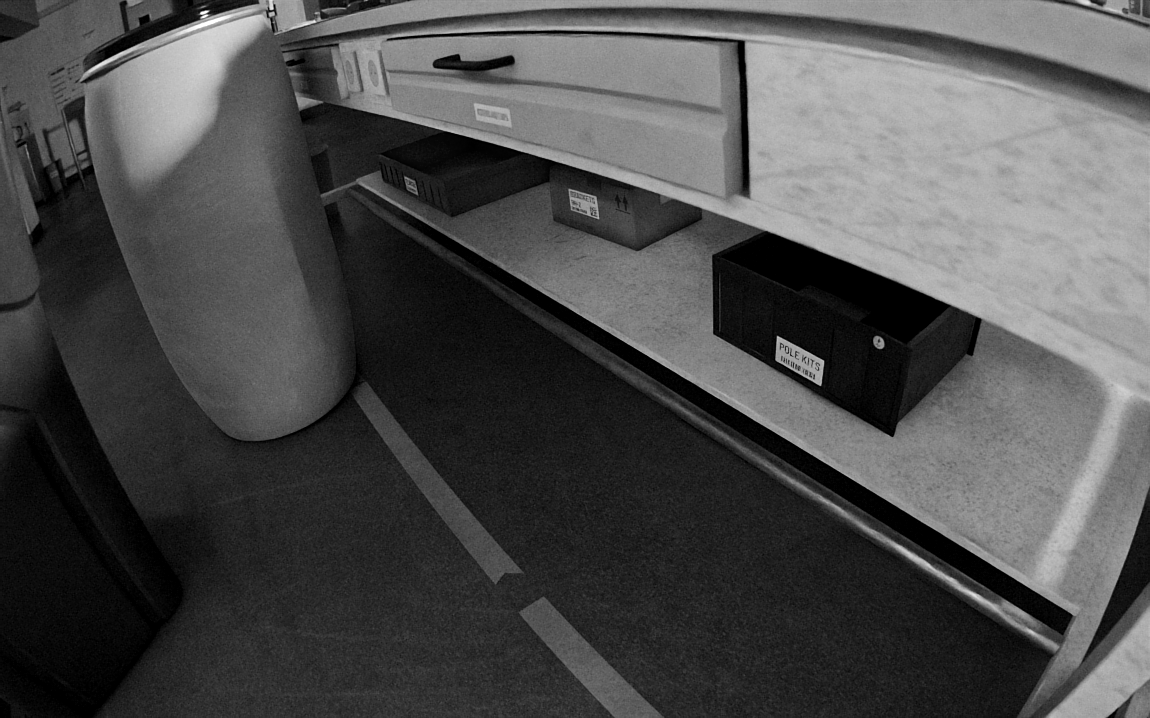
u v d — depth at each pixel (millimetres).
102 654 733
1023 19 215
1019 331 320
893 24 276
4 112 3314
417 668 845
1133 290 244
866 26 322
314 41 1259
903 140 339
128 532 809
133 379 1646
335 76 1169
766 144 431
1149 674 266
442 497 1155
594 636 878
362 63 1041
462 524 1094
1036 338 311
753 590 911
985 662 706
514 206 1842
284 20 4483
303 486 1205
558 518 1088
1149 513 816
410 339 1647
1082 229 261
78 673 672
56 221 4193
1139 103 203
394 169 2079
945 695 683
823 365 954
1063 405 867
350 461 1262
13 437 576
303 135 1230
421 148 2260
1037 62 244
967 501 755
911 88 318
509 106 661
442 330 1666
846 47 341
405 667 847
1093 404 851
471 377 1473
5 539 557
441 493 1164
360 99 1126
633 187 1415
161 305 1086
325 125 4539
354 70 1065
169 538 1082
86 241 3243
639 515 1074
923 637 774
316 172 2427
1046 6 201
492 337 1609
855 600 859
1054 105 247
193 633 883
